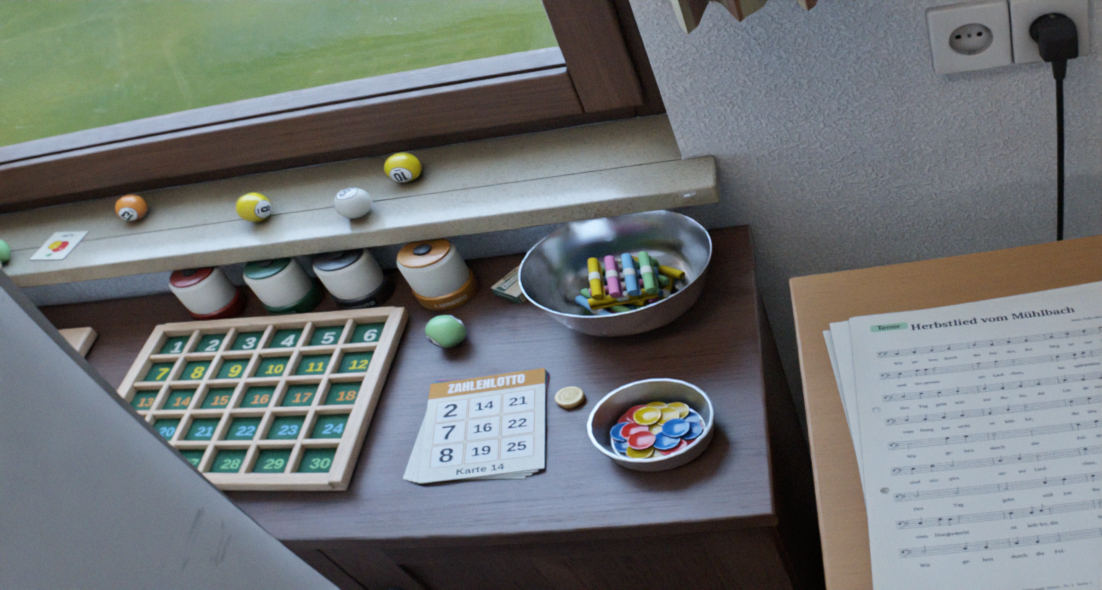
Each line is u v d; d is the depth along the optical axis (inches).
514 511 29.44
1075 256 31.33
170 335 40.01
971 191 40.04
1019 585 21.23
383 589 32.98
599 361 34.91
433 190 40.08
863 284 32.20
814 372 29.17
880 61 35.82
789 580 31.97
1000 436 25.40
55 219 44.39
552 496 29.76
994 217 41.02
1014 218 41.07
